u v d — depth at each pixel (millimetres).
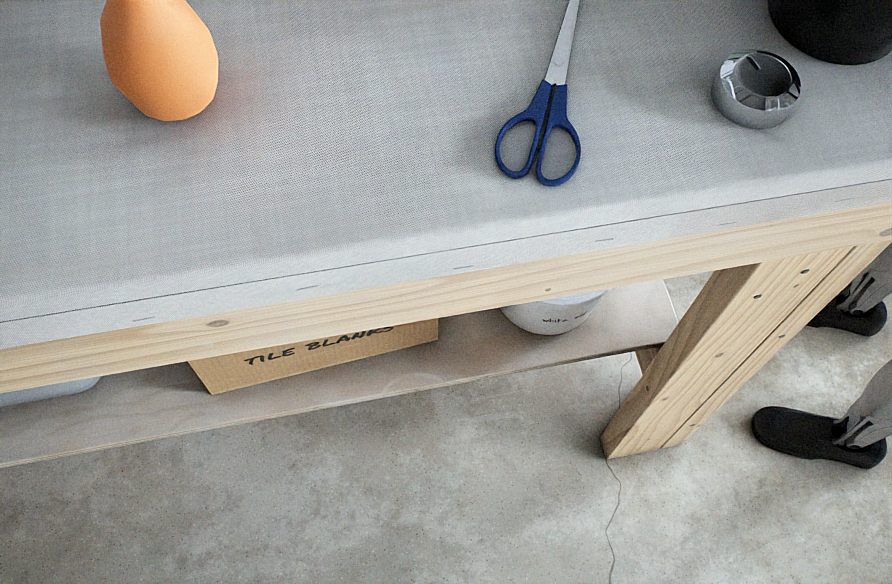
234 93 476
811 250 572
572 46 505
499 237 454
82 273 416
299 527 1187
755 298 747
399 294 497
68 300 417
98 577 1143
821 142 479
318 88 480
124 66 415
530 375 1315
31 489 1195
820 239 558
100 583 1140
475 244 456
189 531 1178
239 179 448
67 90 471
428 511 1207
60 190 439
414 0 518
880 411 1072
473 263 477
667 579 1177
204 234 430
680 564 1188
